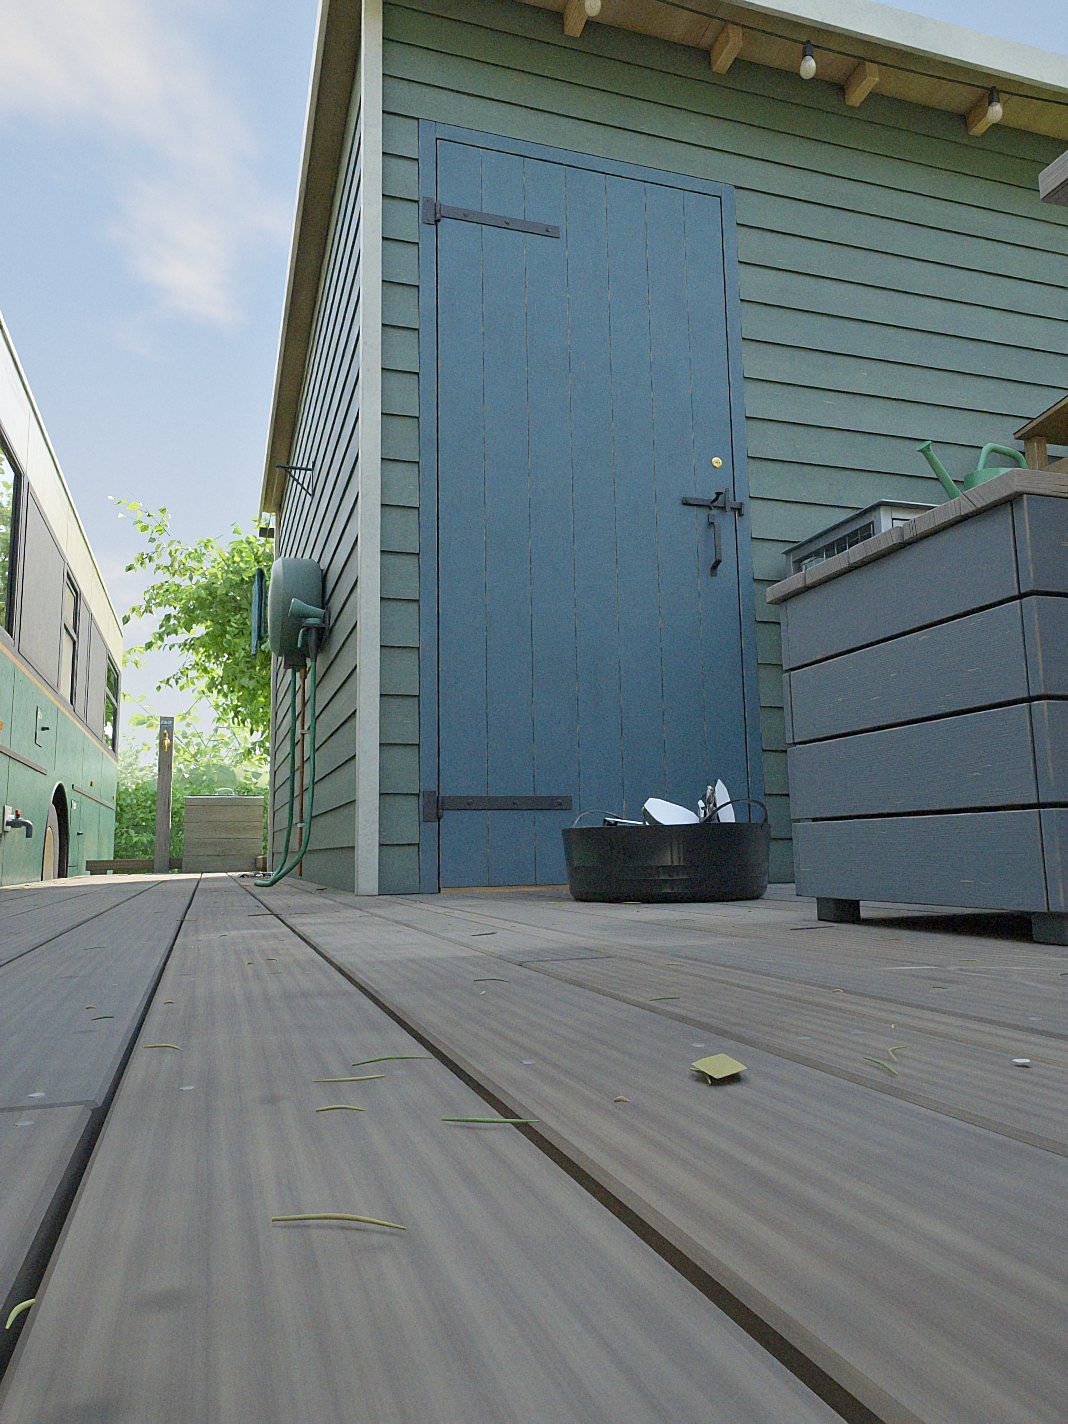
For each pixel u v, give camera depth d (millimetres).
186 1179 296
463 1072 452
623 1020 558
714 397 2831
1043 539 962
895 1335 195
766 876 1875
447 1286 220
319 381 3852
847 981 704
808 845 1287
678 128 2930
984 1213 259
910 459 3020
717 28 2939
